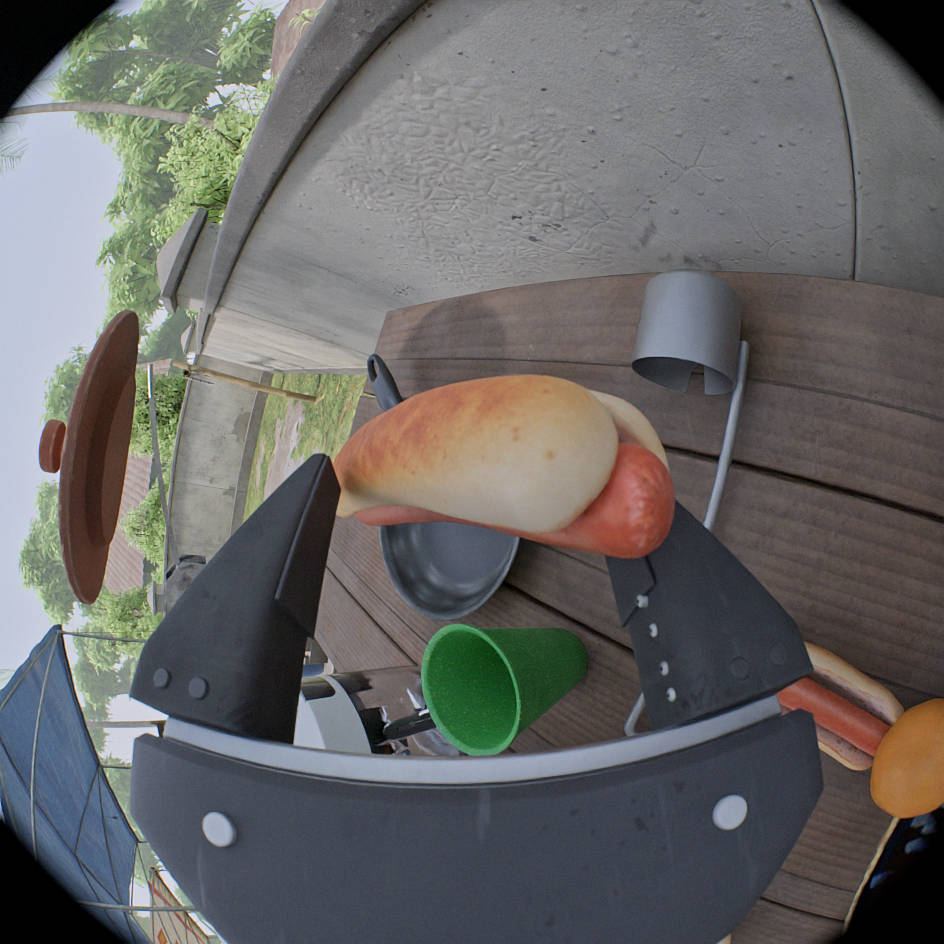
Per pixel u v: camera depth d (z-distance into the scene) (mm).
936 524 108
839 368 164
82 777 1969
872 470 145
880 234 156
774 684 51
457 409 74
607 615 258
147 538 5029
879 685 103
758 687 51
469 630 211
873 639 126
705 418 230
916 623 106
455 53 163
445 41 152
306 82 179
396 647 431
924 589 107
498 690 253
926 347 115
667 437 248
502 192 338
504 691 254
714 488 202
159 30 3132
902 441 130
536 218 373
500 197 348
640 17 99
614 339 289
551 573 299
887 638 119
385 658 442
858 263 205
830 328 168
